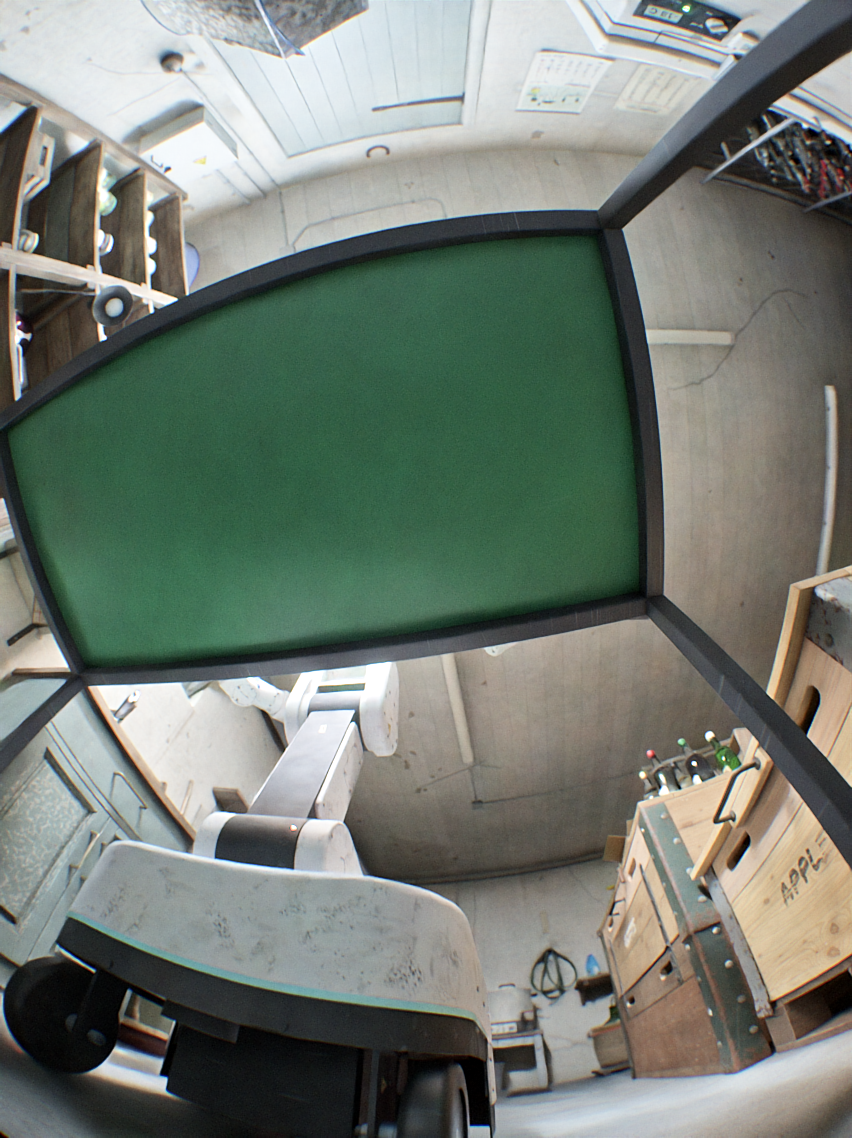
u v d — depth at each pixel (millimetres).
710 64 292
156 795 912
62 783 616
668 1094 223
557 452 579
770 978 311
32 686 725
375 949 251
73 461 571
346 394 552
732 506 2146
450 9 489
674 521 2184
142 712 1405
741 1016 303
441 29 594
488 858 3263
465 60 778
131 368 523
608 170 1502
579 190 1566
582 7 269
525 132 1314
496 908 2962
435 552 630
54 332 860
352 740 725
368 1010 193
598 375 540
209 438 569
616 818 3096
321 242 1691
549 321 515
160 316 470
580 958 2272
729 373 1881
